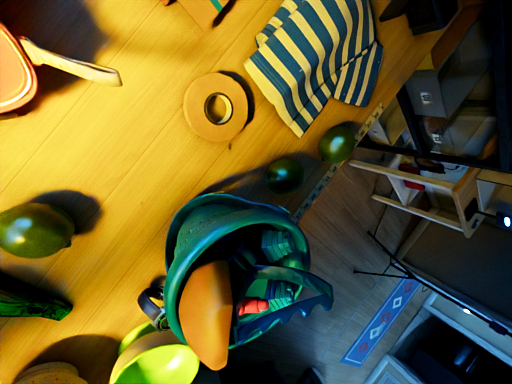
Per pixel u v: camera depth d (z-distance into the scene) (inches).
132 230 13.93
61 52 10.07
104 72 7.46
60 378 12.70
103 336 15.31
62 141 11.07
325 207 73.17
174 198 14.47
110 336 15.54
